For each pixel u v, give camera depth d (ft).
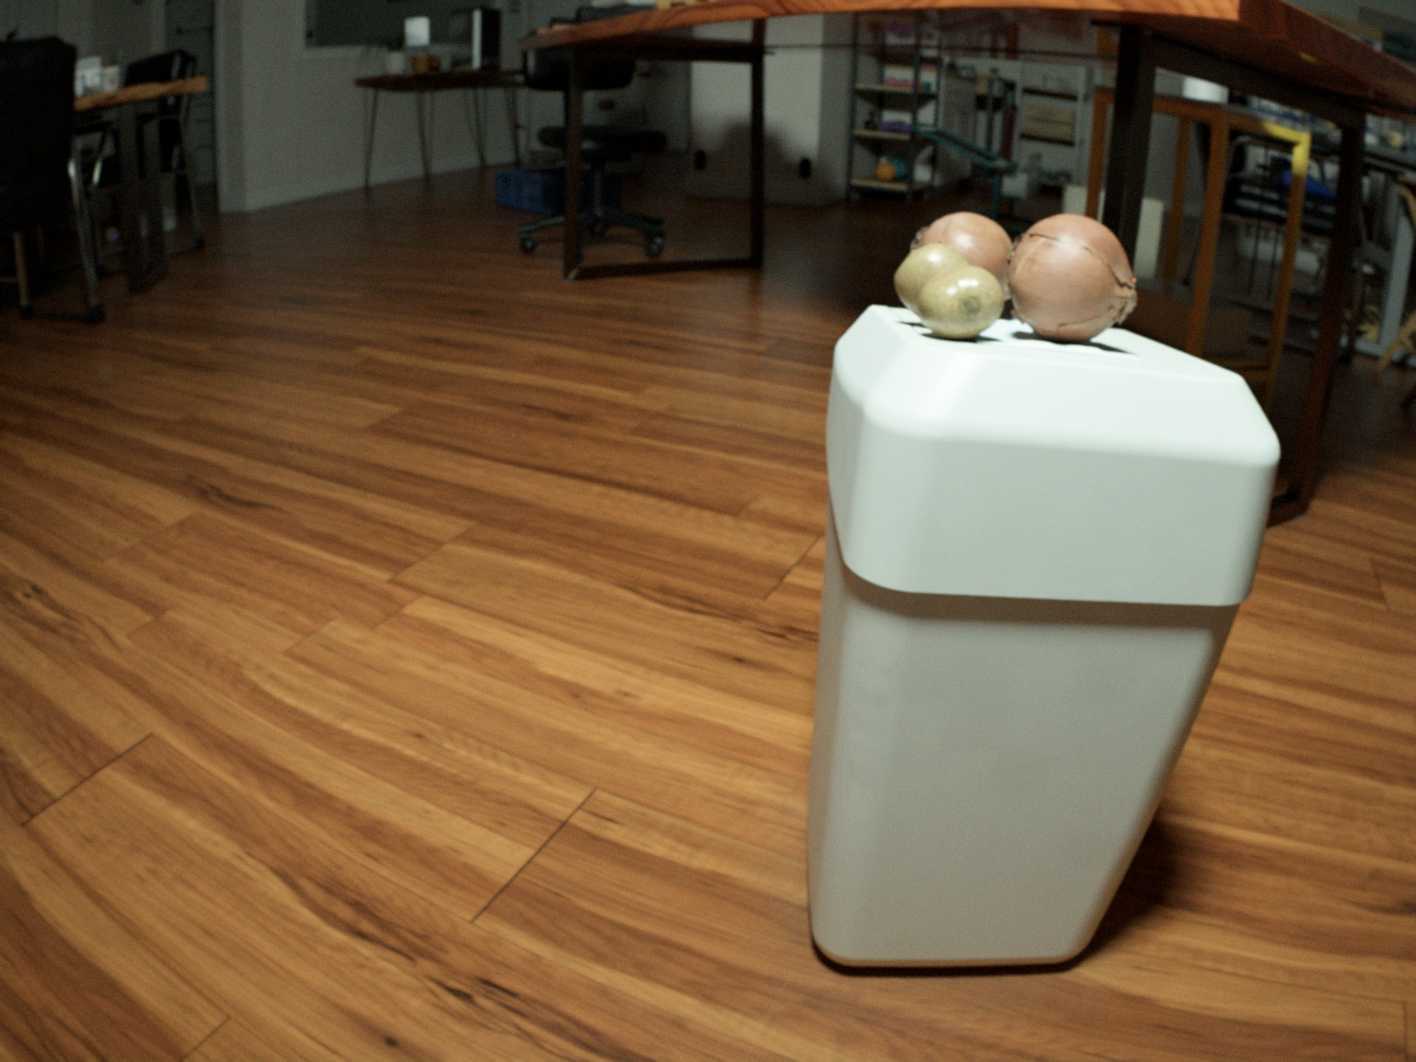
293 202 16.985
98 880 2.195
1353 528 4.586
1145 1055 1.853
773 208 14.717
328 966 2.081
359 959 2.117
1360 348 8.763
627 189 16.811
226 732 2.881
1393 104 3.017
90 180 10.298
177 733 2.844
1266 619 3.698
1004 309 8.802
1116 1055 1.867
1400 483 5.276
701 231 12.236
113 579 3.734
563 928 2.280
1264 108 13.599
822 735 2.117
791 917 2.341
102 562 3.868
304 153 16.944
